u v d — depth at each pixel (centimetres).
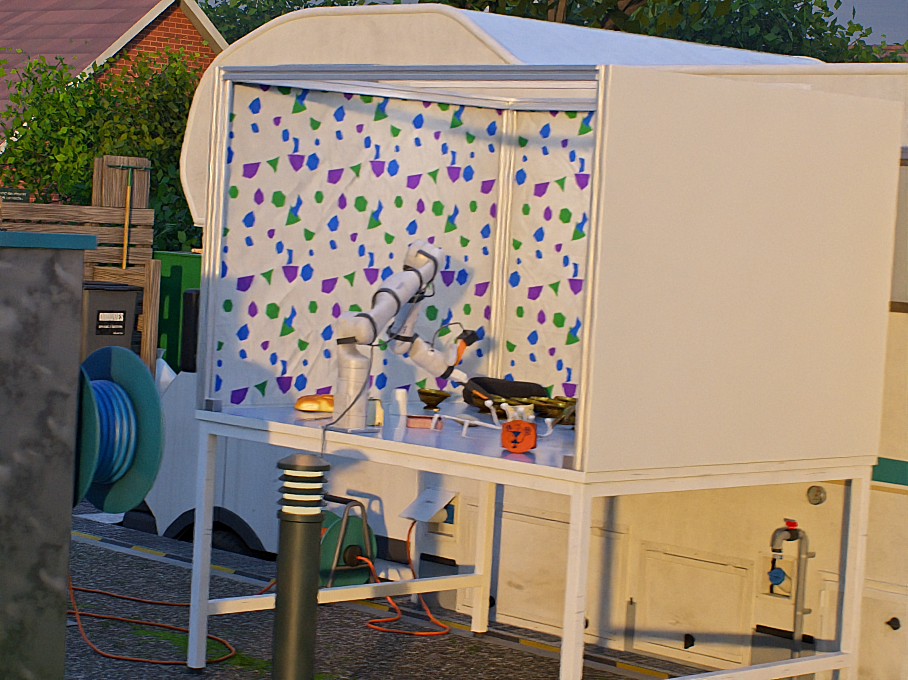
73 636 753.8
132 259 1652.7
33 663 529.5
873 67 712.9
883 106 669.3
